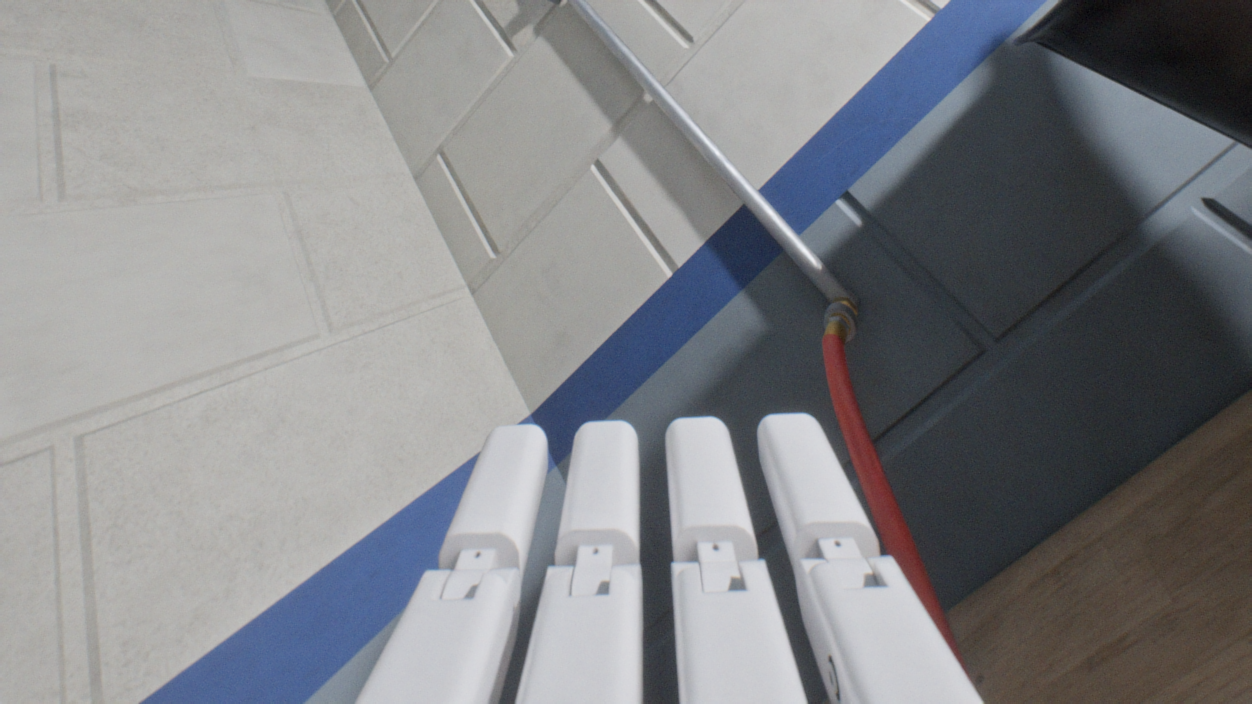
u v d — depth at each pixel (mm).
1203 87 260
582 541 87
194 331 477
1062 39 309
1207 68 250
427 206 803
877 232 519
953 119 507
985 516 434
